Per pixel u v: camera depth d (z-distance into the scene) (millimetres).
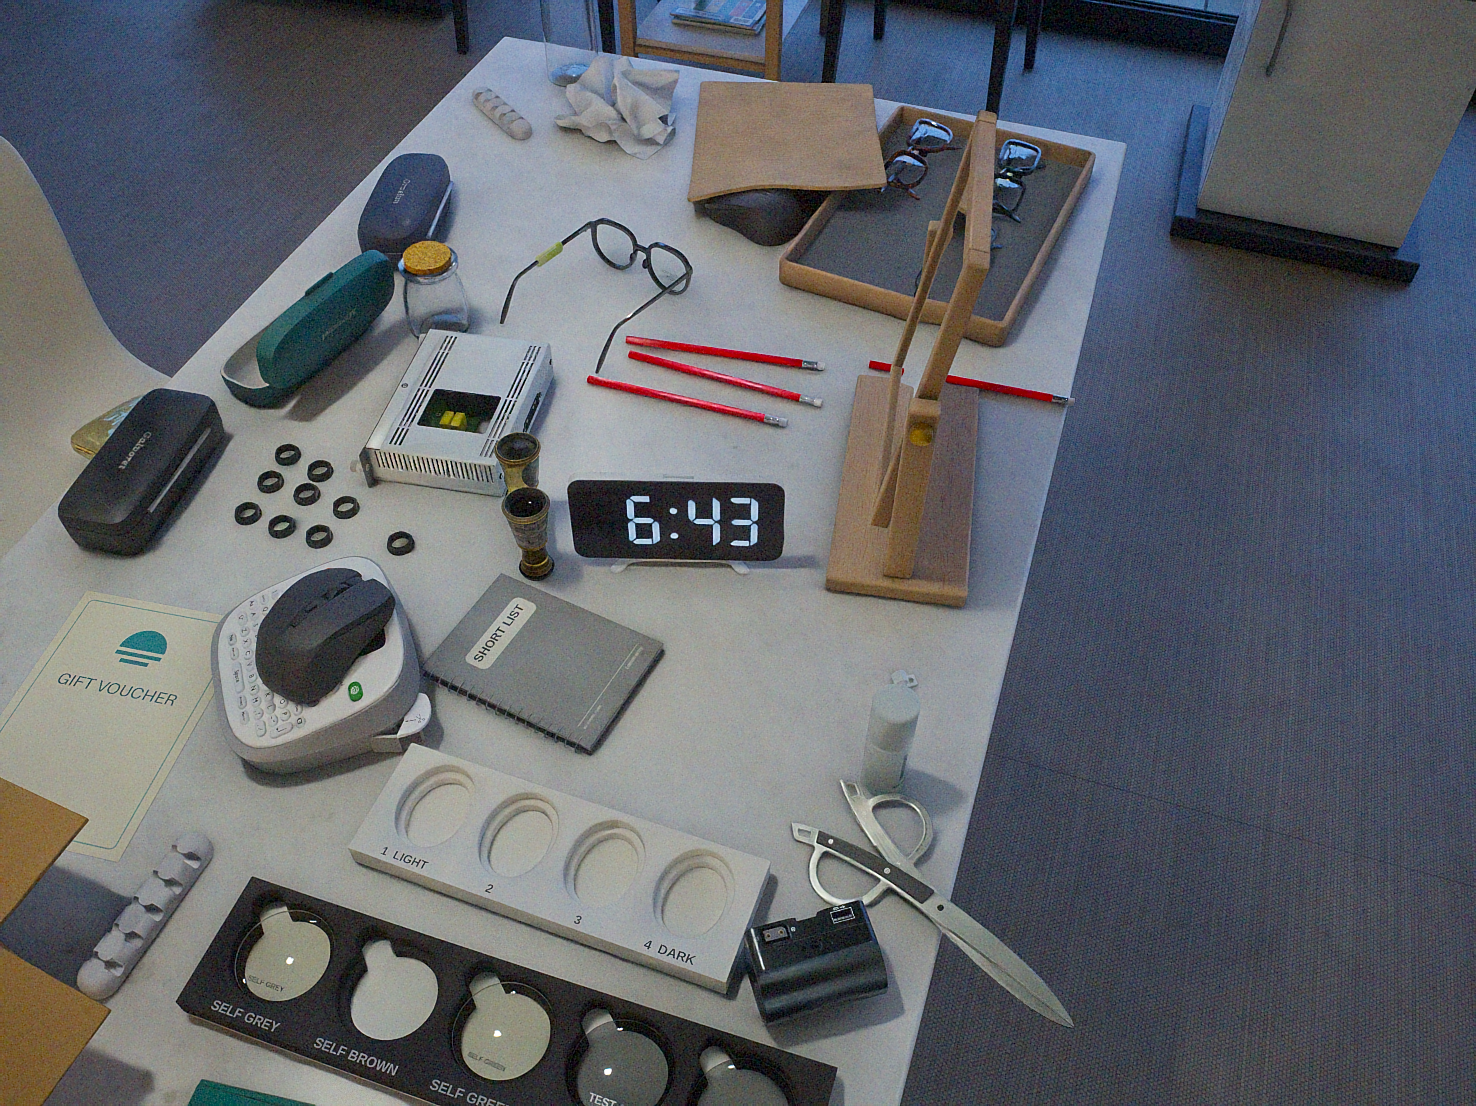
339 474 1045
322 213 2614
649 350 1154
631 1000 749
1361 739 1754
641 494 922
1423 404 2229
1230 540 2006
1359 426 2189
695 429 1083
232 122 2865
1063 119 2881
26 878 708
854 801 834
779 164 1334
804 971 716
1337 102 2295
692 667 914
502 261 1245
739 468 1051
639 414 1095
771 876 804
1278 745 1747
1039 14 2903
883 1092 714
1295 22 2217
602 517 940
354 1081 716
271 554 986
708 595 960
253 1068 720
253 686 855
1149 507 2054
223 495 1029
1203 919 1574
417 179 1262
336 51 3094
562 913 766
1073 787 1702
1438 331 2371
